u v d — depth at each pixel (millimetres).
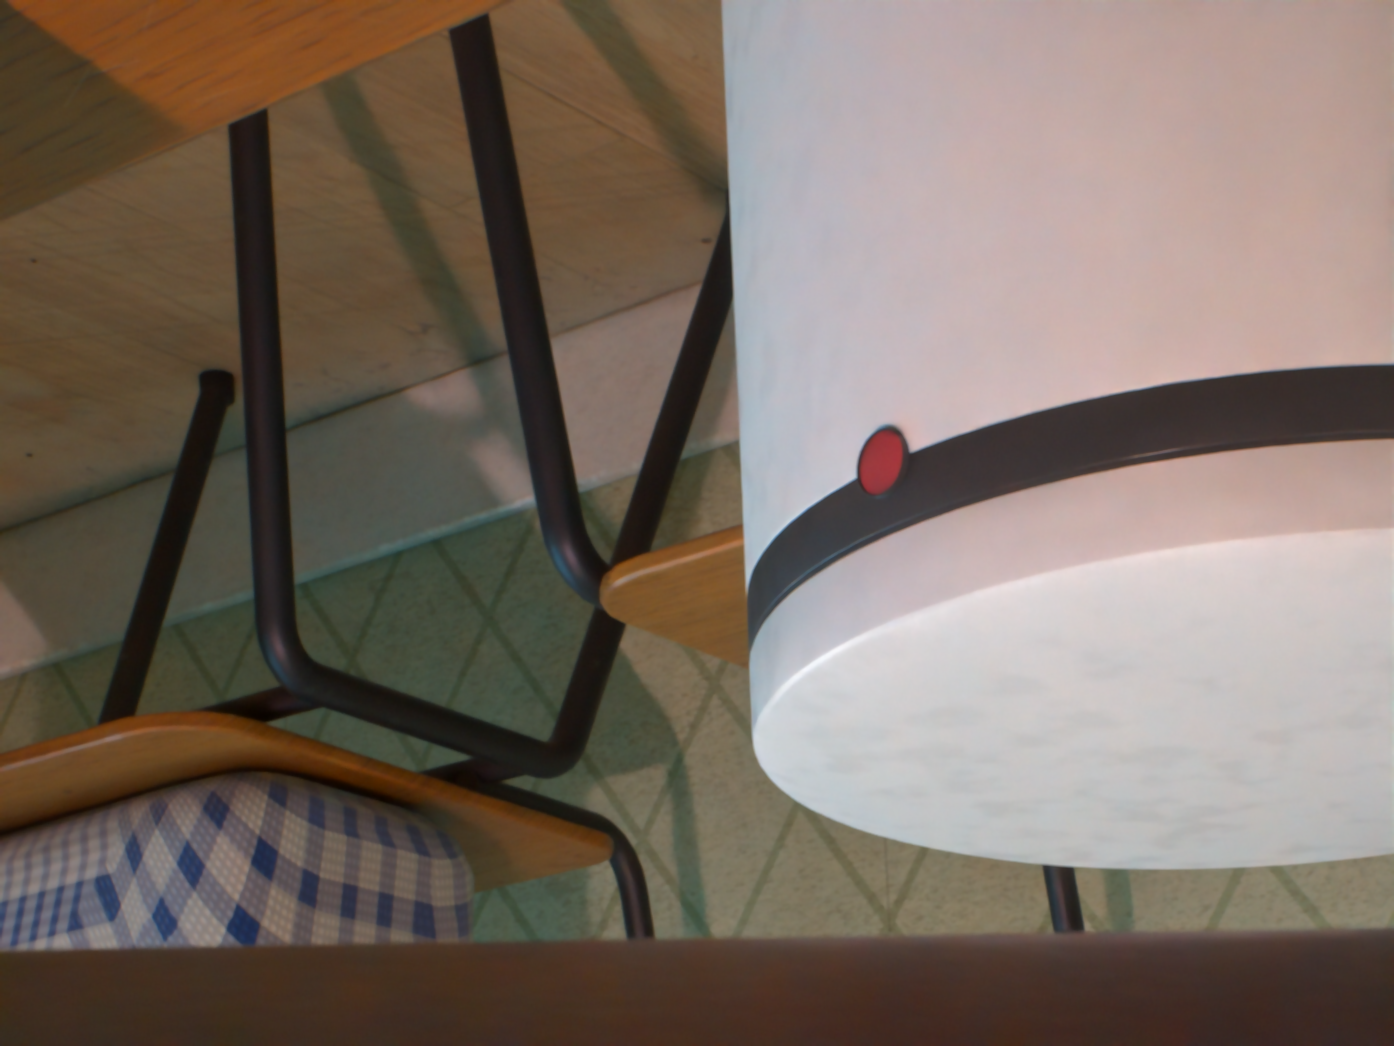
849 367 1047
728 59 1162
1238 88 999
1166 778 1135
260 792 1887
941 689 1049
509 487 2474
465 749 1972
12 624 2764
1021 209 1012
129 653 2364
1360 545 966
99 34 541
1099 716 1072
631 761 2379
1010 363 1003
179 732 1853
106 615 2701
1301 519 964
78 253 2323
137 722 1853
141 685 2359
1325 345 977
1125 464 979
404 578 2540
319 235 2314
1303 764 1126
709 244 2354
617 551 2119
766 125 1109
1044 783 1138
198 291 2388
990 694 1052
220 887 1869
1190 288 986
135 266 2347
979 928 2184
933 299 1025
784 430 1079
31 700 2757
